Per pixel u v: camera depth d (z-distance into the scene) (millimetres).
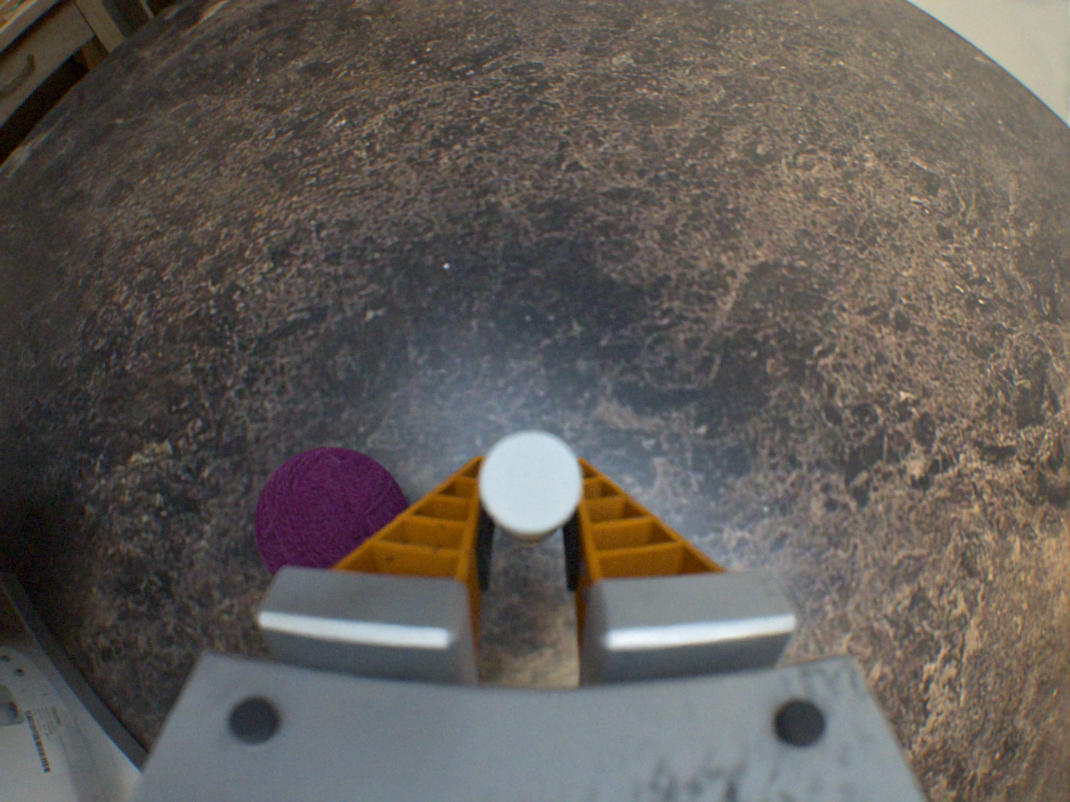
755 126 265
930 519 191
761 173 251
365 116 262
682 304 222
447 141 253
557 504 58
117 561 181
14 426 199
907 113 287
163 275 228
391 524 83
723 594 60
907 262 237
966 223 252
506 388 209
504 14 300
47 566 176
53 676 144
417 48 285
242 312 220
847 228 242
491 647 177
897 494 195
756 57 292
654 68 279
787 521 192
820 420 206
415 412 205
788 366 214
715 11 313
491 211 237
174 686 165
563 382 210
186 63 299
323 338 215
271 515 140
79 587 175
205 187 247
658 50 287
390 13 304
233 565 184
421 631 55
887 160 264
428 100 265
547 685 173
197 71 292
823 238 238
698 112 266
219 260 230
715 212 240
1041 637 168
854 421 206
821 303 225
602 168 247
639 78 275
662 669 57
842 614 180
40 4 476
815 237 238
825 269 232
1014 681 162
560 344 215
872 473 199
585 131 257
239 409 205
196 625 174
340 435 202
